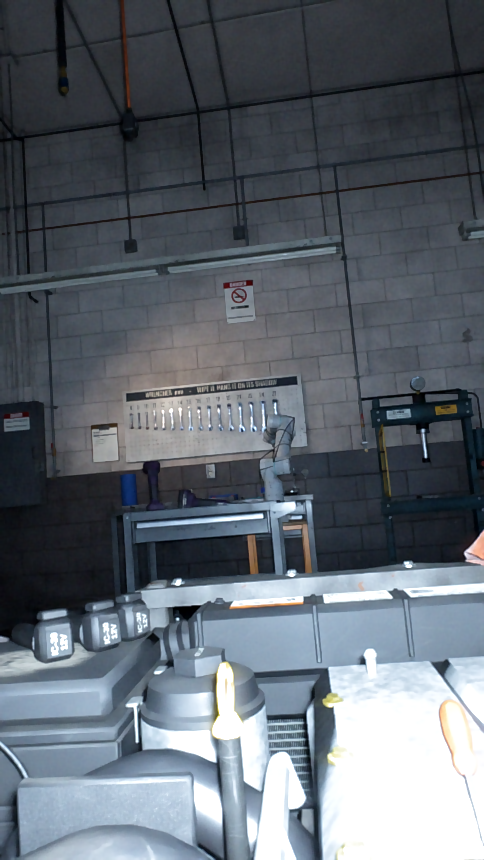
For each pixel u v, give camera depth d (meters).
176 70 4.881
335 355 5.006
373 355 4.975
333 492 4.885
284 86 5.179
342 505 4.865
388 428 4.896
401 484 4.837
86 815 0.335
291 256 4.109
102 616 0.602
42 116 5.304
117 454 5.093
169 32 4.459
